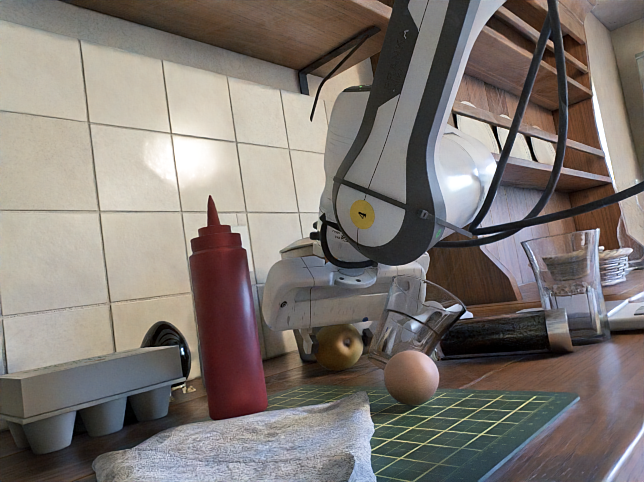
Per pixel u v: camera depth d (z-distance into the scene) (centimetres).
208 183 84.1
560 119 41.7
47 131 66.9
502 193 167.7
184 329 76.1
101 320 67.6
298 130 102.3
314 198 102.1
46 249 64.3
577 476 23.4
